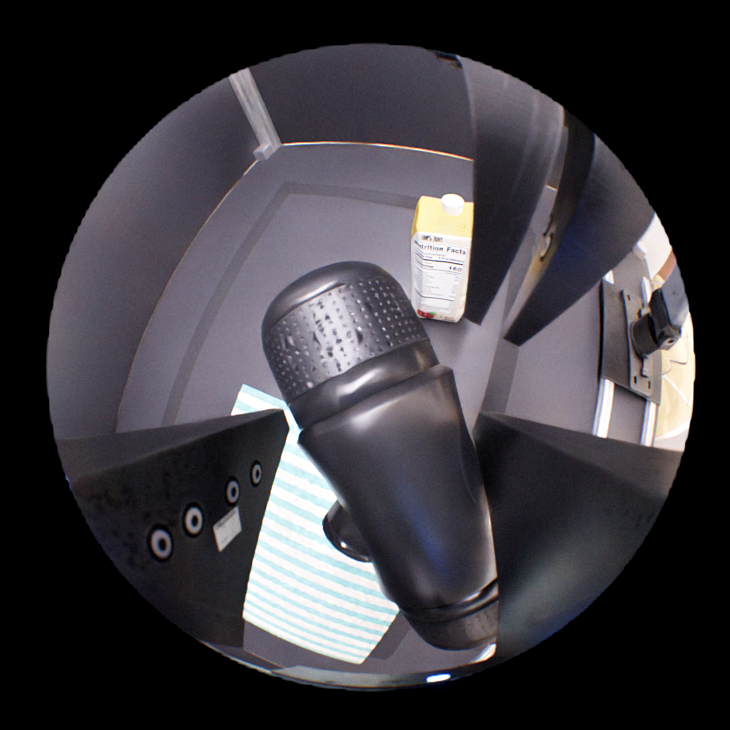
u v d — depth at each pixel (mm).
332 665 279
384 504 77
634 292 390
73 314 279
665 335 227
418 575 73
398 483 76
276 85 384
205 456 51
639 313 342
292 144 613
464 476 81
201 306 491
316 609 323
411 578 74
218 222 554
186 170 421
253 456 75
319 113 490
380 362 79
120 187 266
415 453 76
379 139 544
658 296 227
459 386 394
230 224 543
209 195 529
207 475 51
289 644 302
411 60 268
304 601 329
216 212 568
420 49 206
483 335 409
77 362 317
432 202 254
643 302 346
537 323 60
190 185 458
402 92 382
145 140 228
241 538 61
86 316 322
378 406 74
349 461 78
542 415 367
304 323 80
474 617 67
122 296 409
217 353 457
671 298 187
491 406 381
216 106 353
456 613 68
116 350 429
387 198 502
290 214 522
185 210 484
